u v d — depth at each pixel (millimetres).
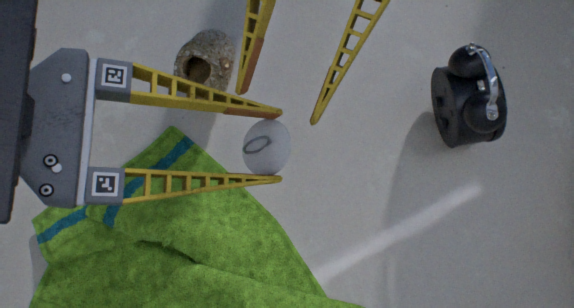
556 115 465
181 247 387
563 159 451
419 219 432
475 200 438
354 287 413
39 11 498
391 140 456
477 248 424
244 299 384
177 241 381
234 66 479
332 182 442
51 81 248
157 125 459
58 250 393
